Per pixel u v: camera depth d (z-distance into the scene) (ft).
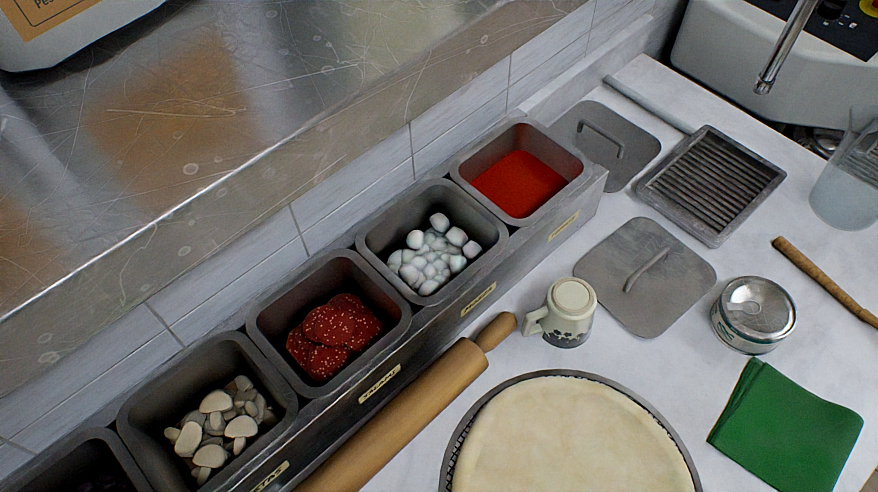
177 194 0.846
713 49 3.936
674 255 3.139
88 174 0.868
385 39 1.012
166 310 2.454
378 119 1.017
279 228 2.631
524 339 2.934
